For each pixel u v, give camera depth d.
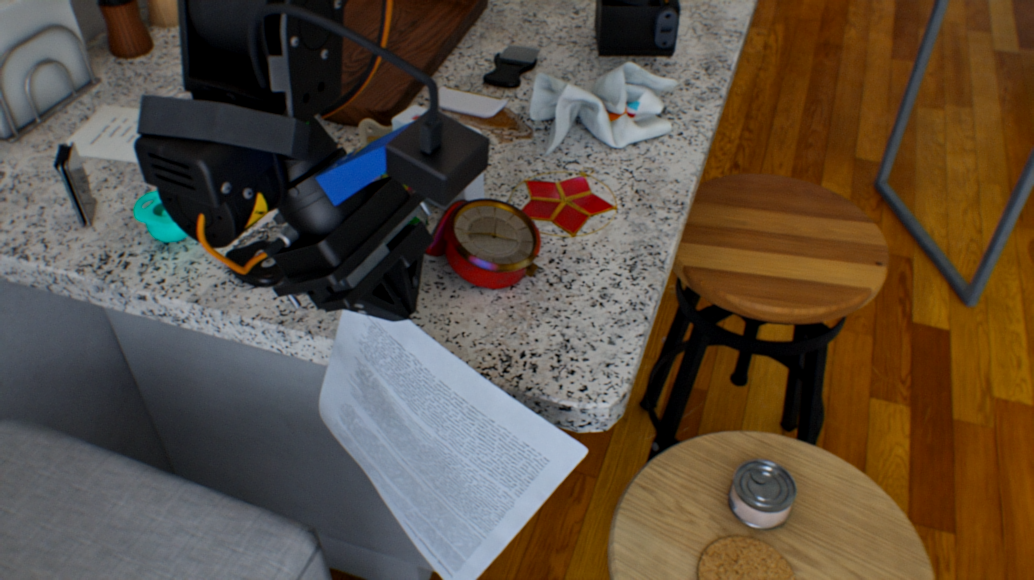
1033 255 2.263
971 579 1.596
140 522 0.926
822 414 1.587
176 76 1.095
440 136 0.476
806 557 0.942
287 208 0.570
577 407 0.707
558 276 0.820
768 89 2.880
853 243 1.353
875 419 1.868
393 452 0.758
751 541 0.949
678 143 0.984
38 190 0.919
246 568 0.885
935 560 1.625
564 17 1.214
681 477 1.018
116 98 1.056
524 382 0.723
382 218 0.587
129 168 0.949
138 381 1.410
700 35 1.175
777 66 2.992
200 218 0.522
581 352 0.748
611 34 1.113
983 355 2.005
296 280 0.580
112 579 0.878
